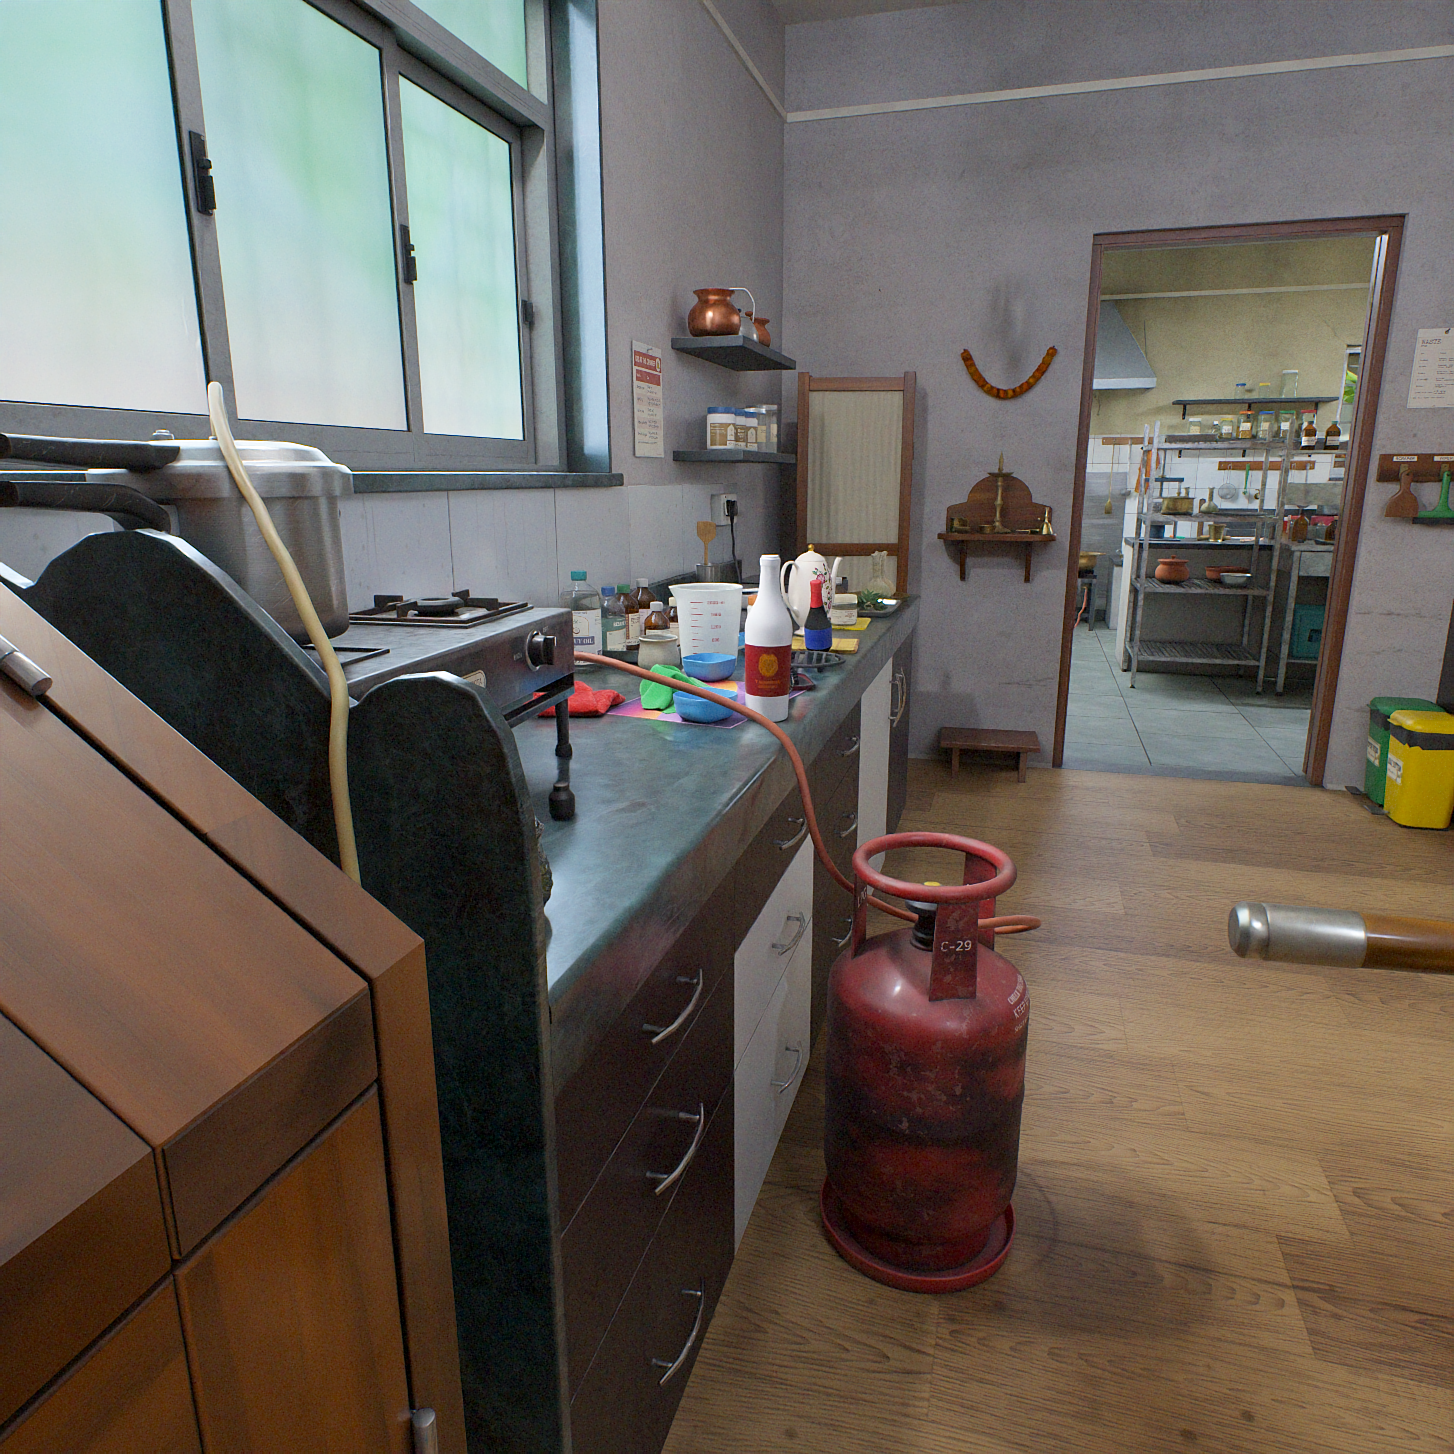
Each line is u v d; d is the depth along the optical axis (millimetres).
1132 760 4375
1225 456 7989
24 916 271
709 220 3171
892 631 2834
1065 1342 1438
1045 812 3701
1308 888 3014
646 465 2788
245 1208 276
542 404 2505
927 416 4078
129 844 311
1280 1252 1603
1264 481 5866
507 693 1294
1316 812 3692
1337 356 7619
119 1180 234
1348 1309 1492
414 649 1141
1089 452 8267
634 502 2714
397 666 1043
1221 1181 1765
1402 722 3485
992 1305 1503
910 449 3933
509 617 1397
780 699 1706
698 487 3233
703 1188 1364
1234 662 5668
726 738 1612
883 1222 1518
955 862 3226
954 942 1425
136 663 824
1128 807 3754
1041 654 4167
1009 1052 1462
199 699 814
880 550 4033
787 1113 1906
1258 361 7775
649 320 2739
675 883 1104
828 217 4011
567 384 2509
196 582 788
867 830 2747
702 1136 1347
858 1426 1312
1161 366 7974
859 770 2528
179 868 315
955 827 3546
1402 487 3601
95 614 825
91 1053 253
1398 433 3628
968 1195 1486
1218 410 7931
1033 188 3780
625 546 2674
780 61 3862
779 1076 1810
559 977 845
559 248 2441
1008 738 4123
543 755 1517
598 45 2310
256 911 319
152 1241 245
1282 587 5996
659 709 1803
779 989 1761
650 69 2630
